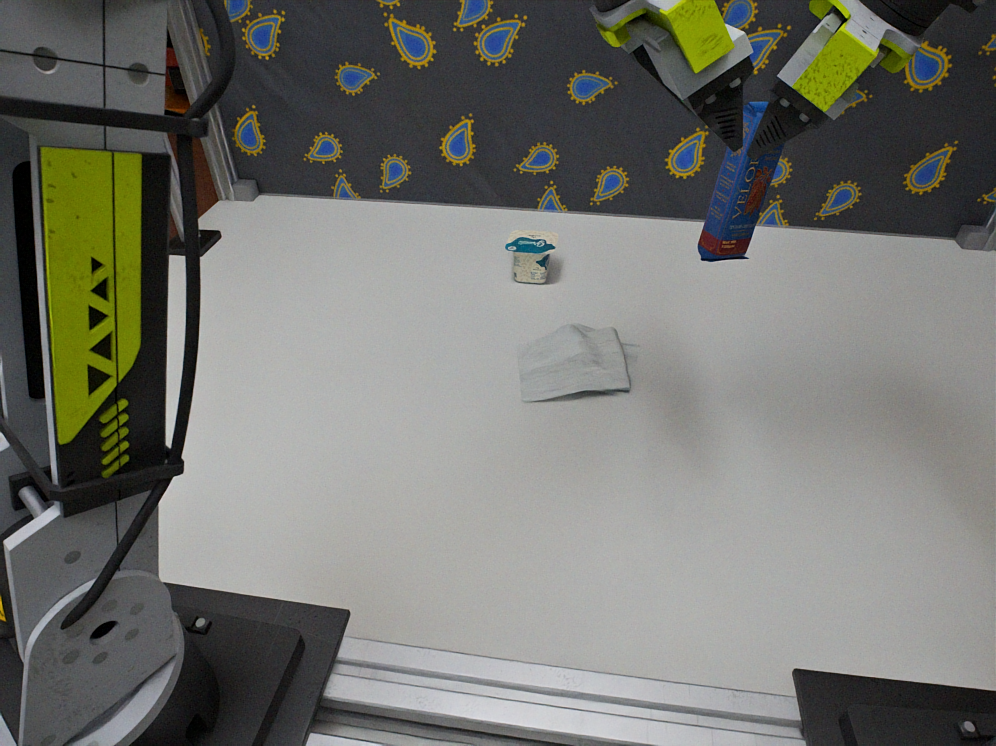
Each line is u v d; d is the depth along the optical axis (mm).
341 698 368
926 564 482
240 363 677
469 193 964
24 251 230
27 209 225
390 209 972
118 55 179
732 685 412
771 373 664
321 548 496
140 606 264
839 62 289
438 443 585
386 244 884
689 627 444
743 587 468
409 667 383
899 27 323
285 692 364
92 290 198
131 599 258
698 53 295
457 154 927
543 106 865
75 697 256
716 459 569
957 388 644
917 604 456
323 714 387
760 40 774
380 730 391
